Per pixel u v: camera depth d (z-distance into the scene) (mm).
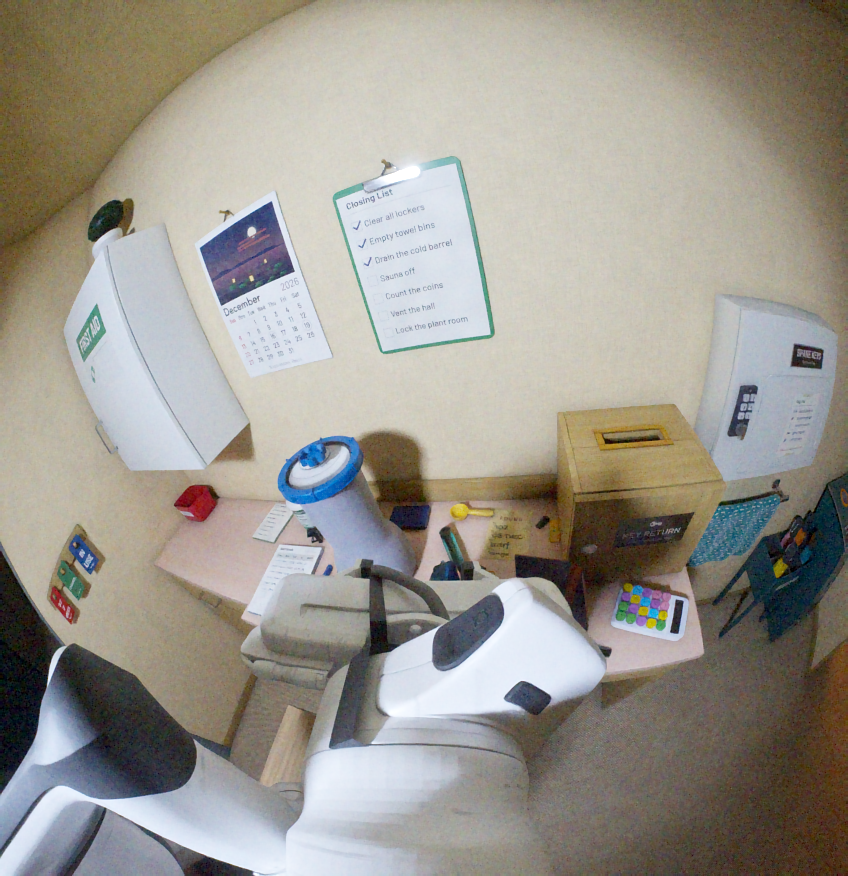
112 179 304
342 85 288
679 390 521
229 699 991
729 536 635
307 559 733
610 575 513
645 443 457
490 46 204
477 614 103
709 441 493
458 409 657
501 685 86
